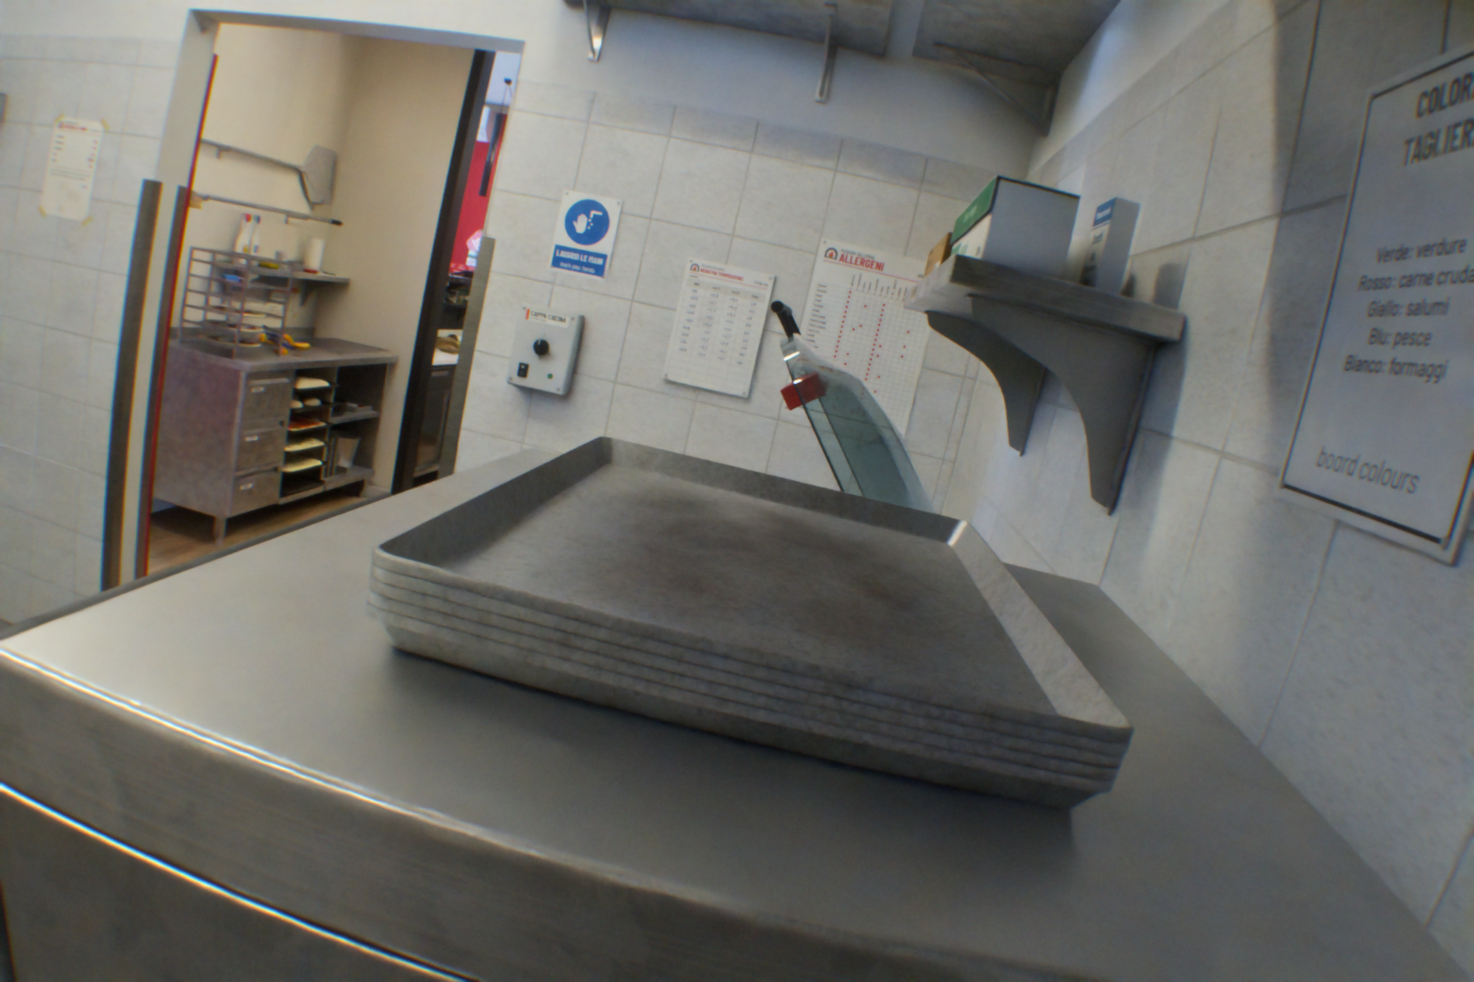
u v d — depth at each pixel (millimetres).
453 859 248
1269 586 575
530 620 332
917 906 258
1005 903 267
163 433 3952
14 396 2444
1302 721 492
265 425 4152
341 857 253
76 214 2322
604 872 245
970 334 1432
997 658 442
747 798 302
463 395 2269
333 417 4880
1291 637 530
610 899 244
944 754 328
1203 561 691
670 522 571
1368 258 515
